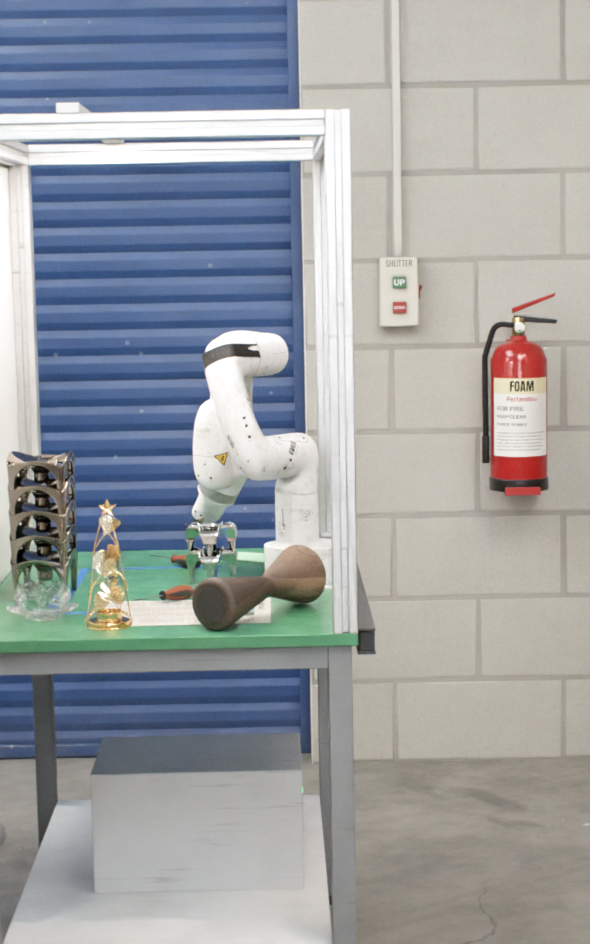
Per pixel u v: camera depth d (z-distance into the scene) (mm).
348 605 2884
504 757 4813
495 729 4803
